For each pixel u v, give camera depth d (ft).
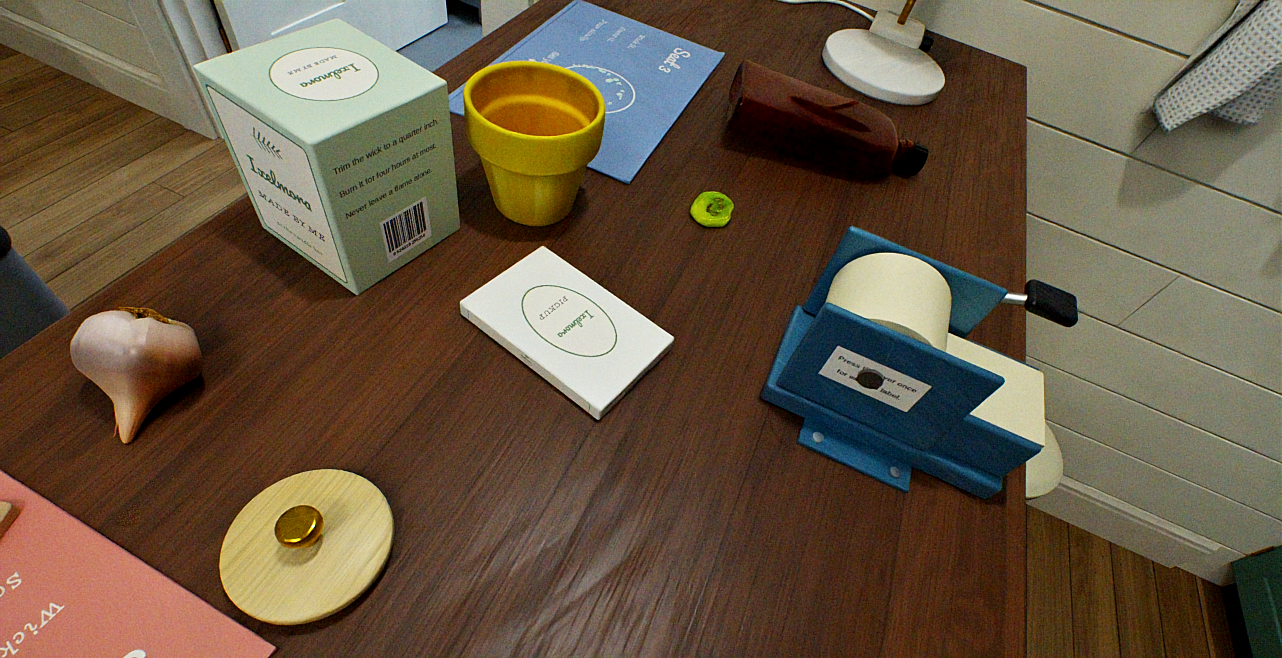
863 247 1.324
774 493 1.272
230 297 1.323
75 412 1.114
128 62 5.661
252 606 0.934
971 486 1.332
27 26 5.818
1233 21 2.353
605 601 1.081
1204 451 4.043
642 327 1.422
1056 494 4.820
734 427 1.354
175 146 5.759
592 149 1.459
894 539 1.258
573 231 1.644
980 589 1.225
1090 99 2.906
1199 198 3.019
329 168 1.126
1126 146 2.984
